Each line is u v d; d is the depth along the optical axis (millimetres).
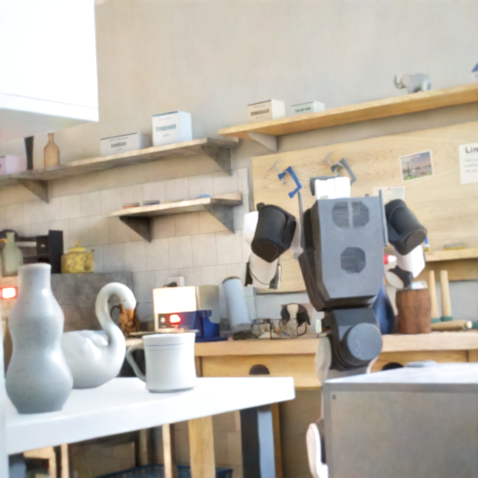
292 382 1763
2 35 1336
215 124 4969
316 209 3194
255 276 3451
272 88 4772
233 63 4910
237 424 4845
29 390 1371
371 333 3082
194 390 1620
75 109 1433
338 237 3159
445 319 4054
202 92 5020
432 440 2029
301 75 4677
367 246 3173
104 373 1758
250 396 1663
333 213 3367
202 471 4220
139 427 1448
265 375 4053
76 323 4915
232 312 4152
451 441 2002
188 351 1620
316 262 3222
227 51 4933
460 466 1988
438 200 4240
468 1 4194
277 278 3483
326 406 2199
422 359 3649
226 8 4942
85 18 1464
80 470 5461
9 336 1937
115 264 5333
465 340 3492
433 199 4253
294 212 4664
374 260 3178
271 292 4755
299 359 3960
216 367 4200
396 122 4383
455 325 3765
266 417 1728
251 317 4808
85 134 5496
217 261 4934
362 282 3175
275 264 3422
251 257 3433
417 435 2052
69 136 5568
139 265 5233
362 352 3066
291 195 4608
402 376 2214
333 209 3304
